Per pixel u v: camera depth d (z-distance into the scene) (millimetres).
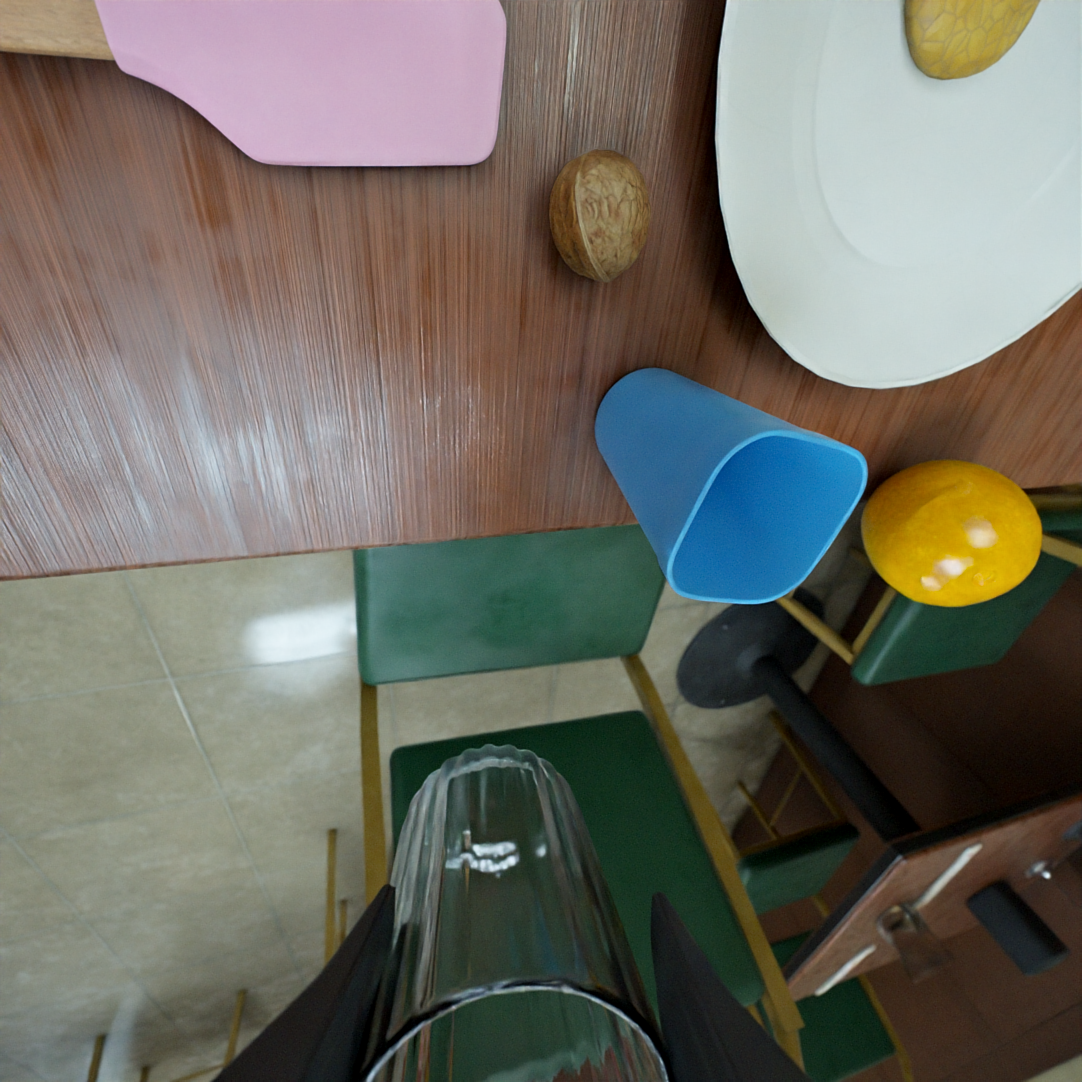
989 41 189
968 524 263
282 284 182
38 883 1356
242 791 1387
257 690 1218
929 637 1042
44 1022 1710
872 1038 1552
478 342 211
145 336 179
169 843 1416
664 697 1714
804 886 1723
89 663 1058
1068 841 1128
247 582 1061
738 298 233
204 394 193
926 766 1547
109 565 217
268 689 1226
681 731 1861
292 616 1135
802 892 1754
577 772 654
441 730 1484
